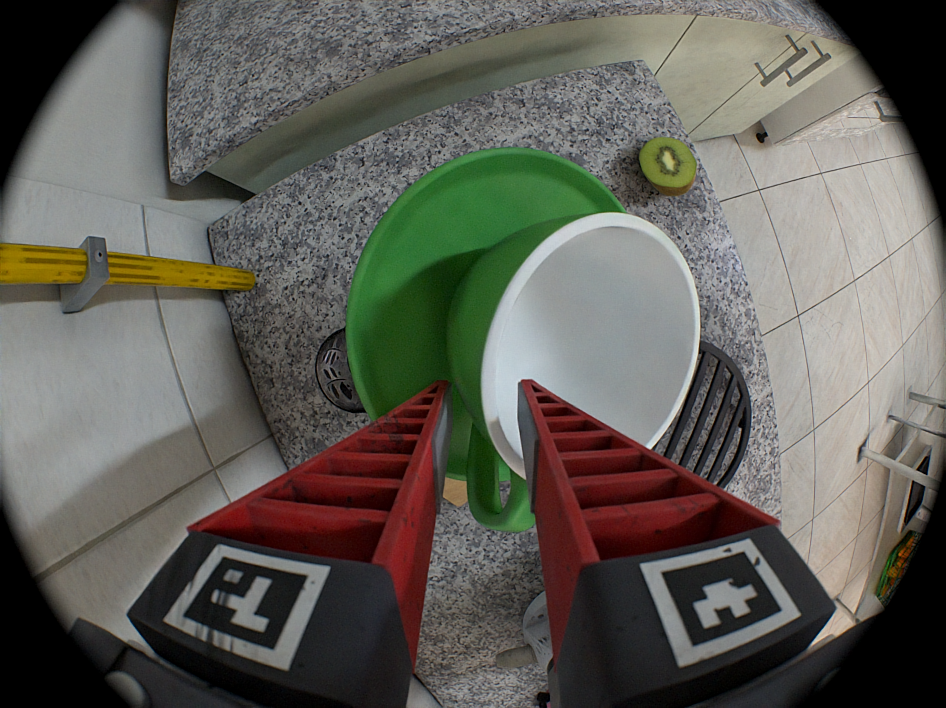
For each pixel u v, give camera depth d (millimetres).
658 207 344
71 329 166
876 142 965
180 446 252
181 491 233
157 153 302
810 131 773
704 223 342
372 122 431
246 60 271
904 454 820
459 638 392
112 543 146
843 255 1060
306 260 364
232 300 371
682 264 127
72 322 168
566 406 111
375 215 358
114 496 166
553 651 57
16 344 109
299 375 374
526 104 342
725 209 1088
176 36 269
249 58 271
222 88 274
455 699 404
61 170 156
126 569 146
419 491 74
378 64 276
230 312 373
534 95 340
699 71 484
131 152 256
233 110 276
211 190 411
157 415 238
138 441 208
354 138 453
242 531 58
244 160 380
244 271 351
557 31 338
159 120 304
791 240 1078
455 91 425
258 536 61
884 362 1075
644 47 396
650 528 58
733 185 1078
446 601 387
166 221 302
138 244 256
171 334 282
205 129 278
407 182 354
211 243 368
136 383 224
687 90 567
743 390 335
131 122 251
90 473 152
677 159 303
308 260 364
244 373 379
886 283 1044
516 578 381
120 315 222
